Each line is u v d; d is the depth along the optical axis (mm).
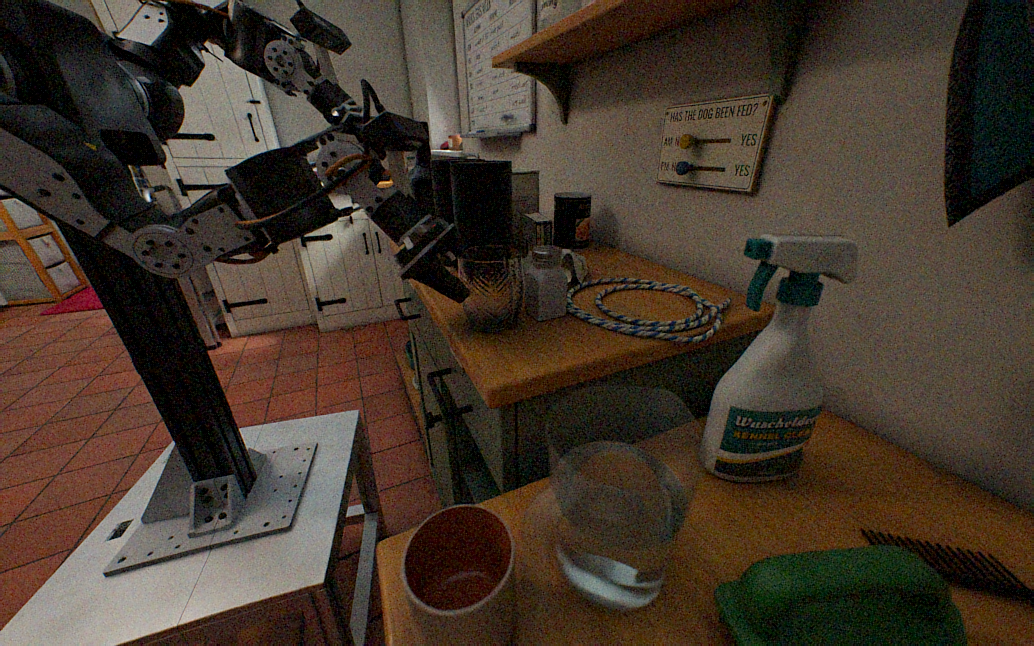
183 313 620
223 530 684
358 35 2355
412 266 412
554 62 894
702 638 293
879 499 405
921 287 435
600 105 861
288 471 801
